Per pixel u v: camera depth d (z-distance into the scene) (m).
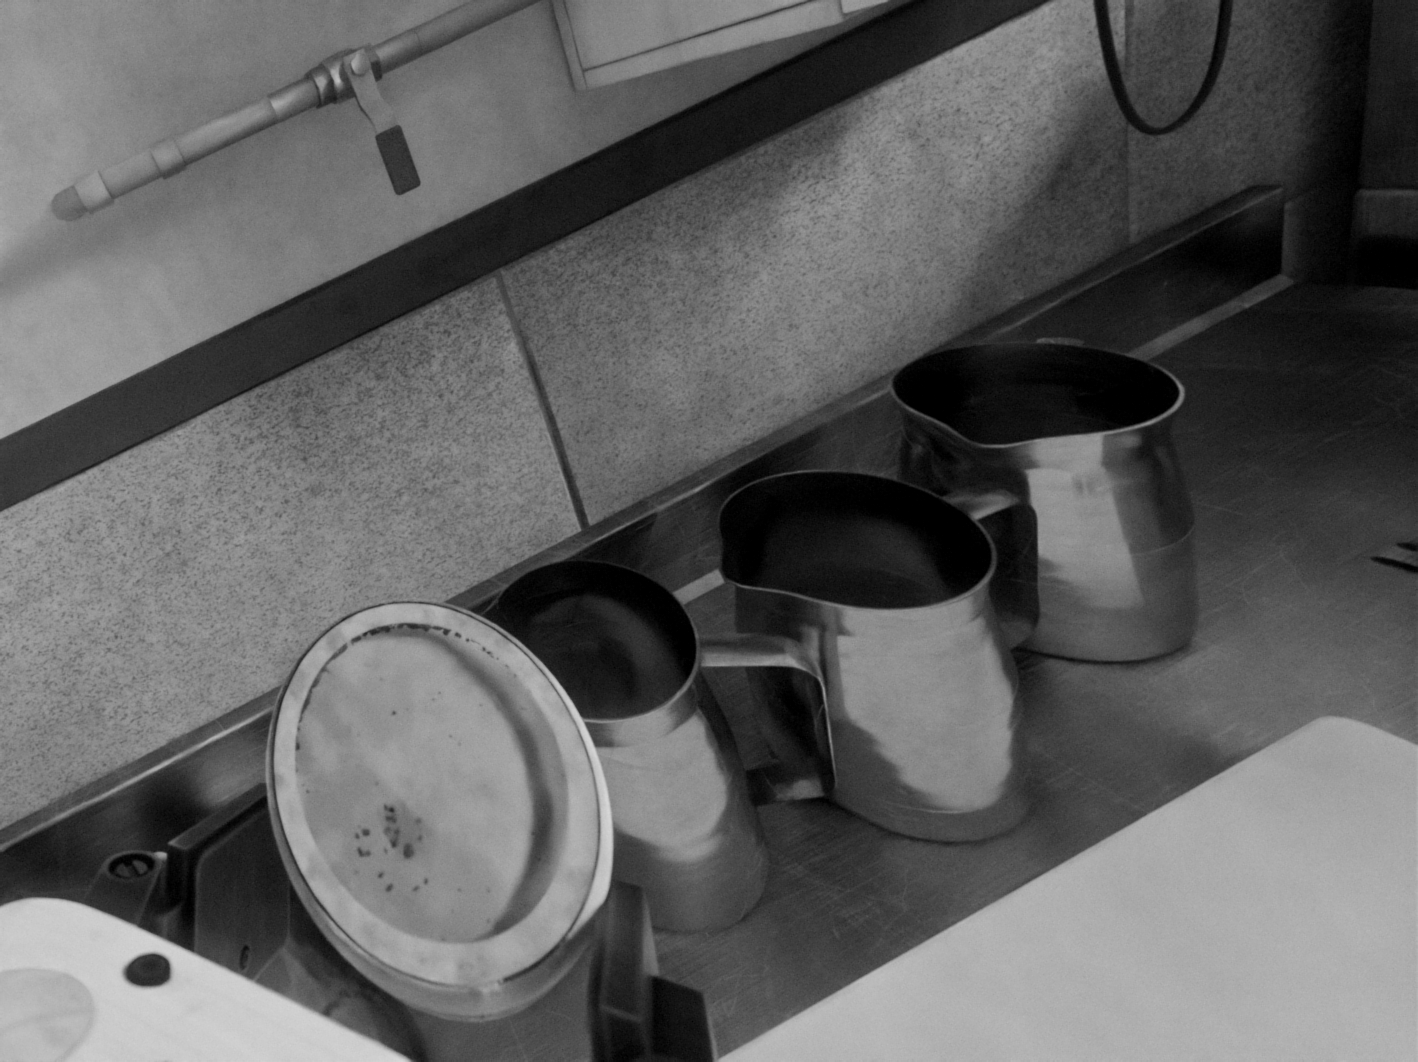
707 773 0.324
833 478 0.388
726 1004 0.322
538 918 0.103
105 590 0.475
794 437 0.522
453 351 0.477
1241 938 0.276
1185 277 0.551
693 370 0.517
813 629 0.334
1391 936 0.262
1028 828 0.333
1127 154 0.544
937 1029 0.288
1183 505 0.350
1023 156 0.522
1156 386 0.360
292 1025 0.071
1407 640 0.337
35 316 0.425
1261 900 0.282
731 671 0.467
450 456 0.497
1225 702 0.344
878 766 0.338
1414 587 0.354
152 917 0.110
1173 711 0.350
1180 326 0.563
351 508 0.493
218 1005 0.073
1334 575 0.373
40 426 0.434
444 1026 0.359
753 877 0.345
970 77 0.496
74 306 0.428
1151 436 0.336
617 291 0.488
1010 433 0.445
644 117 0.464
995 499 0.345
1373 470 0.412
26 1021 0.068
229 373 0.447
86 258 0.422
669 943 0.351
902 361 0.550
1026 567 0.362
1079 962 0.288
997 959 0.298
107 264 0.425
